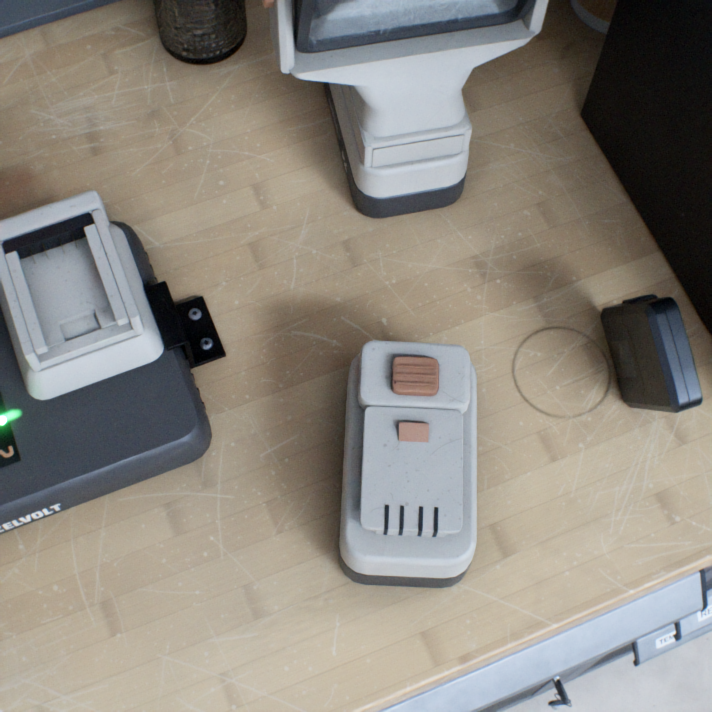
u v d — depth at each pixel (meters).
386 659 0.618
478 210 0.741
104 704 0.603
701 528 0.654
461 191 0.733
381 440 0.600
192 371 0.687
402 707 0.728
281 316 0.704
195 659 0.615
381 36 0.629
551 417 0.681
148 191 0.740
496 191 0.747
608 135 0.739
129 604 0.627
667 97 0.649
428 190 0.712
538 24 0.637
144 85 0.776
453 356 0.619
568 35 0.806
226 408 0.677
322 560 0.641
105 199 0.736
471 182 0.750
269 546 0.643
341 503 0.619
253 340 0.697
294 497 0.656
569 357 0.698
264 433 0.672
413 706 0.731
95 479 0.624
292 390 0.684
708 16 0.578
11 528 0.632
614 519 0.655
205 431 0.643
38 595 0.627
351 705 0.607
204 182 0.744
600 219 0.741
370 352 0.619
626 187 0.741
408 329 0.703
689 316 0.713
